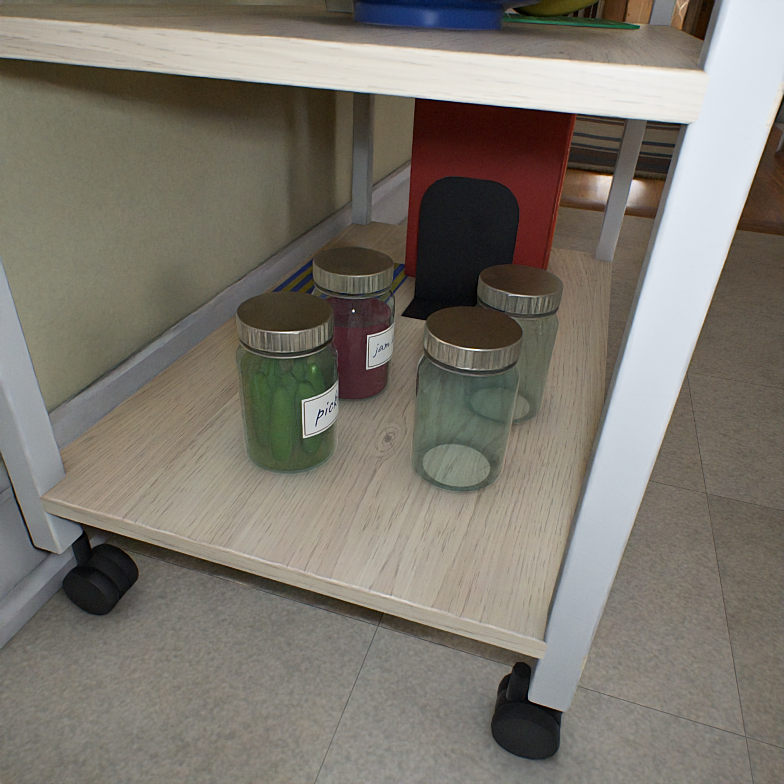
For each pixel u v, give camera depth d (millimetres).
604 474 319
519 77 241
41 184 513
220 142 744
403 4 391
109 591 539
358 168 1037
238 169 794
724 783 463
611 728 494
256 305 482
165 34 274
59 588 581
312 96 951
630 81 231
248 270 871
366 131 1002
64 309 564
